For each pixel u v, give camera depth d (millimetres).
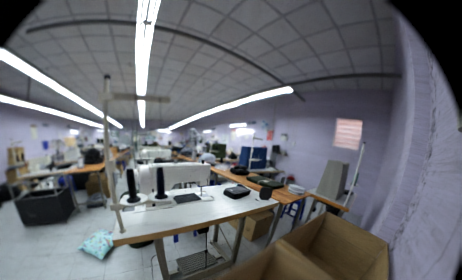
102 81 2868
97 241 1118
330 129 2853
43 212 1114
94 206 1926
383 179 1268
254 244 1583
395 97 914
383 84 1237
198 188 1217
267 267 418
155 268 1117
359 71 1356
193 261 1171
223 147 3912
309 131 3415
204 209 845
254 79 3172
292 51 1661
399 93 662
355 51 974
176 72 3041
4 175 1314
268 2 767
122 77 2922
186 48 1990
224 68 2779
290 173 4237
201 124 10012
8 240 606
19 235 784
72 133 5753
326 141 3025
